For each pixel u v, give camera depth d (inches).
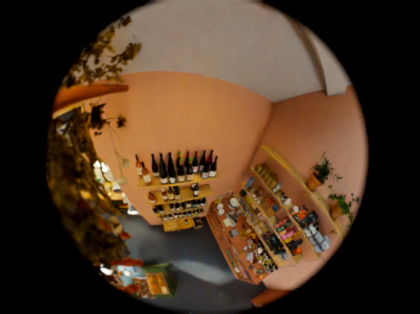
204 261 58.48
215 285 34.96
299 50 7.69
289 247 25.39
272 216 46.18
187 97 30.72
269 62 17.12
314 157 27.86
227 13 4.78
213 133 43.55
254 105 42.03
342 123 11.93
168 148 39.60
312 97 23.23
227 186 77.08
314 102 23.12
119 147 29.83
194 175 47.19
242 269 38.12
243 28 8.07
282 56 12.81
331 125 17.66
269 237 41.54
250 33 9.03
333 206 13.12
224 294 24.71
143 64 16.59
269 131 53.07
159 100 27.68
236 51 15.84
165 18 4.93
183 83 27.20
